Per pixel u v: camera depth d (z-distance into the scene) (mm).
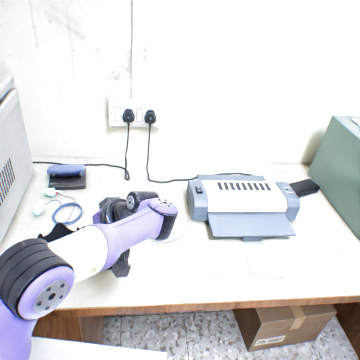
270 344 1396
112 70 978
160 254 819
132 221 409
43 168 1064
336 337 1504
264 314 1281
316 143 1243
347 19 970
